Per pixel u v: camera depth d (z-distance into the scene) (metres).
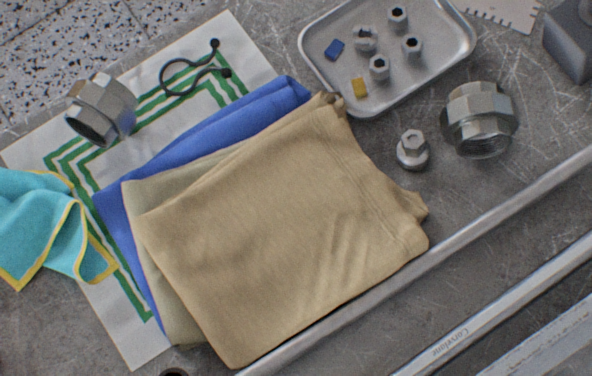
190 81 1.196
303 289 1.071
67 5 2.300
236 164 1.108
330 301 1.058
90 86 1.126
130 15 2.274
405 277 1.066
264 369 1.048
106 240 1.136
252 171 1.109
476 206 1.108
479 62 1.169
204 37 1.215
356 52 1.183
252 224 1.091
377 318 1.076
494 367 0.954
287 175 1.108
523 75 1.157
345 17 1.196
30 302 1.120
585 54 1.094
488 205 1.107
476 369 1.047
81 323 1.106
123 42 2.251
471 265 1.086
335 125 1.128
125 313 1.104
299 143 1.122
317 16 1.211
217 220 1.094
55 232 1.121
